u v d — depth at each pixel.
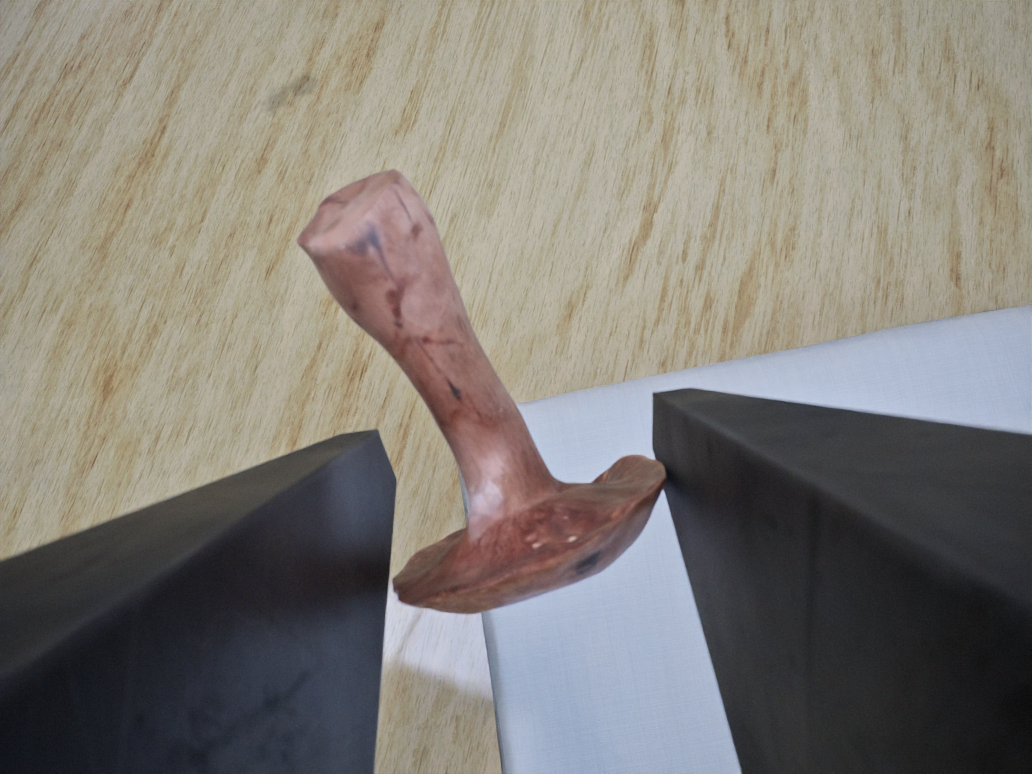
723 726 0.253
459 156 0.358
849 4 0.361
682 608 0.264
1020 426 0.267
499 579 0.073
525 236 0.340
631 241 0.333
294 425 0.323
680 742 0.253
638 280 0.327
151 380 0.338
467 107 0.367
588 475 0.271
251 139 0.375
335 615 0.068
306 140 0.371
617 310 0.323
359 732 0.070
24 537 0.321
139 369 0.341
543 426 0.275
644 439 0.272
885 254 0.318
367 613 0.079
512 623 0.264
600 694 0.258
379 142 0.366
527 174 0.350
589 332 0.322
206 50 0.398
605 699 0.258
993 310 0.305
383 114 0.371
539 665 0.260
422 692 0.283
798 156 0.338
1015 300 0.305
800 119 0.344
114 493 0.322
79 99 0.398
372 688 0.077
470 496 0.088
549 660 0.261
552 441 0.273
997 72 0.340
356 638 0.074
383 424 0.319
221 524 0.050
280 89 0.384
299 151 0.370
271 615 0.054
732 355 0.311
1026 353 0.272
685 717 0.255
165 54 0.401
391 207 0.079
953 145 0.331
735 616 0.063
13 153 0.391
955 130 0.333
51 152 0.388
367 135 0.368
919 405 0.271
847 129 0.339
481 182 0.352
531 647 0.262
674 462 0.084
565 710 0.256
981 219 0.318
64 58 0.409
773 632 0.051
